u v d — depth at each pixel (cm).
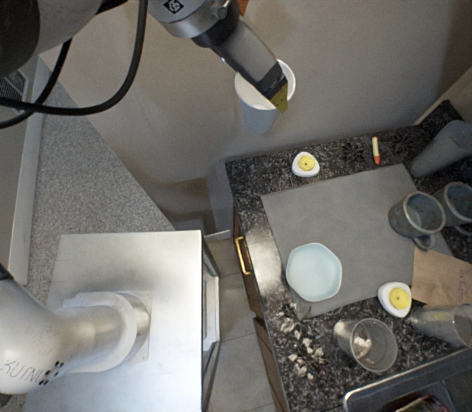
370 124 69.1
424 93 61.0
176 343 45.5
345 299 50.6
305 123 61.1
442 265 53.6
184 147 58.0
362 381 45.0
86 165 167.7
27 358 21.4
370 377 45.2
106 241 53.3
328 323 49.1
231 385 117.7
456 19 41.7
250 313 131.5
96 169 166.5
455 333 48.3
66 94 195.0
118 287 49.4
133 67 16.2
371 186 61.8
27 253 141.1
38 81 187.7
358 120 65.6
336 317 49.6
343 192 60.7
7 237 130.9
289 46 39.5
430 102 65.8
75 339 26.7
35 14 9.0
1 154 138.5
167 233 54.3
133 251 52.5
